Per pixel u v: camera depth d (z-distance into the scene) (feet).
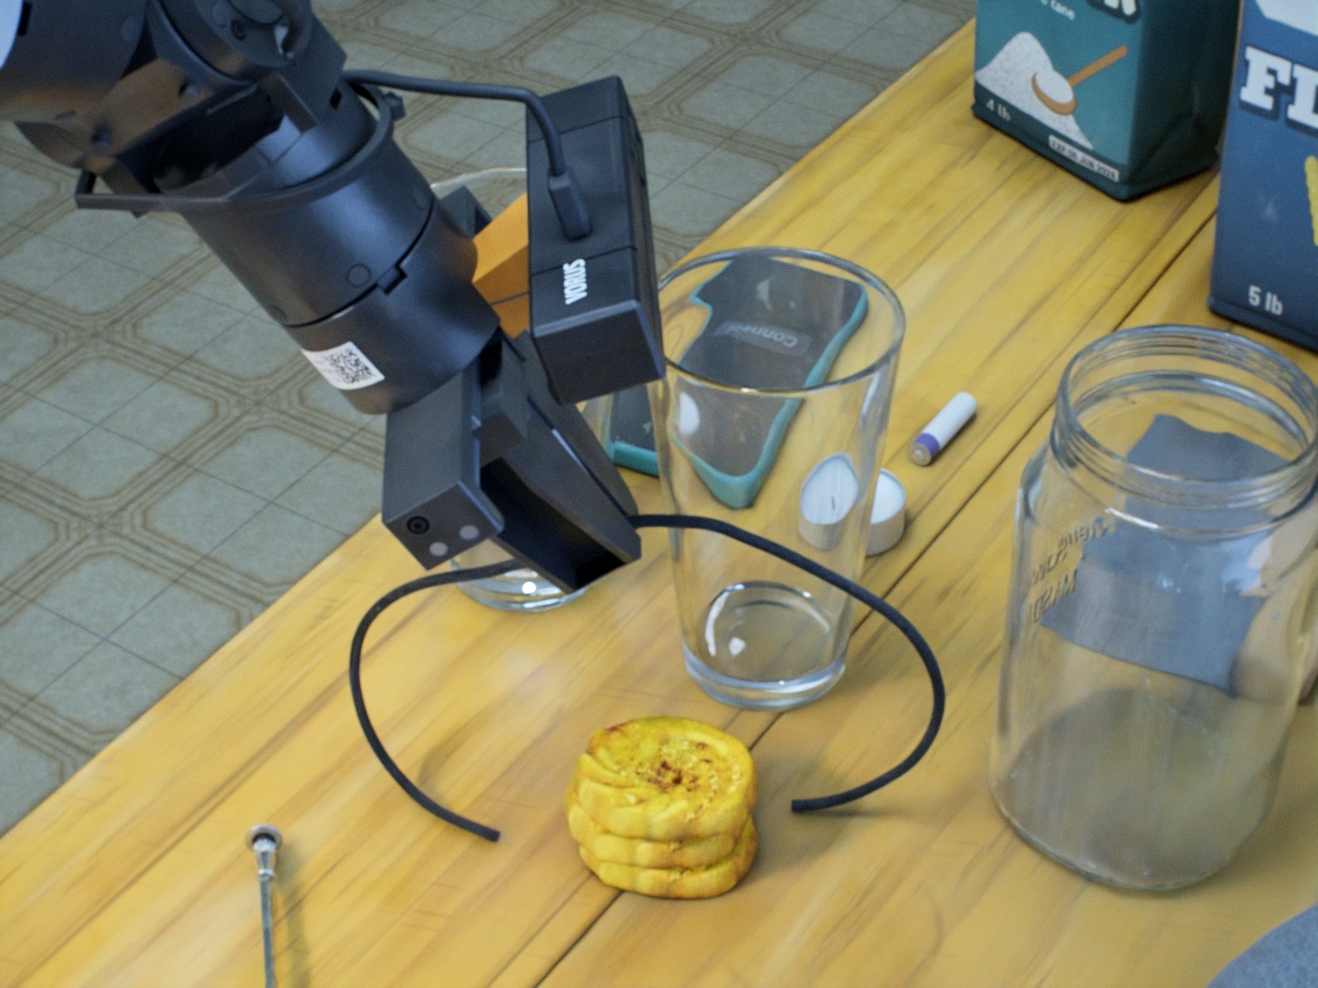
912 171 3.765
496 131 9.133
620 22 9.880
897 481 3.030
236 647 2.868
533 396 2.295
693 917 2.513
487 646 2.867
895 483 3.032
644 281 2.041
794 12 9.945
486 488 2.277
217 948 2.477
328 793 2.667
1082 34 3.575
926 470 3.136
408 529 2.053
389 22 9.924
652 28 9.831
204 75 1.923
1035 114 3.752
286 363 7.886
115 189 2.077
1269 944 2.219
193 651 6.731
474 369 2.195
